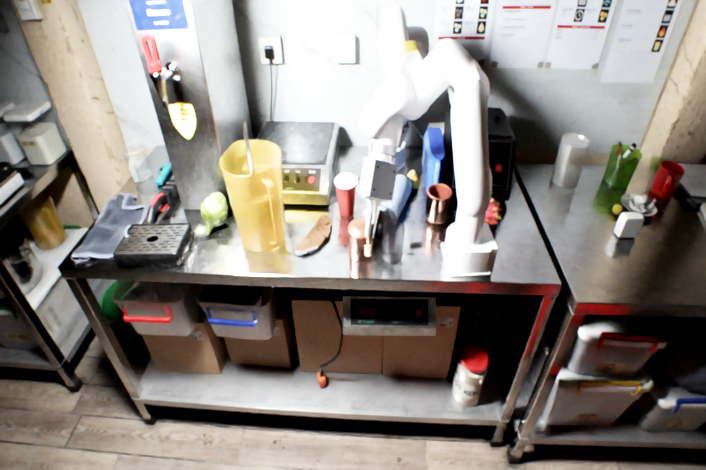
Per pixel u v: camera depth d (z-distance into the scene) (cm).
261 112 165.2
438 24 141.9
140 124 171.6
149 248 118.0
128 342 191.2
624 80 147.2
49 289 168.8
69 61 146.1
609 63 144.3
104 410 174.2
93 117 158.3
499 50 145.1
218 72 121.9
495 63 147.7
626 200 133.2
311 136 151.5
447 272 113.9
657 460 152.6
